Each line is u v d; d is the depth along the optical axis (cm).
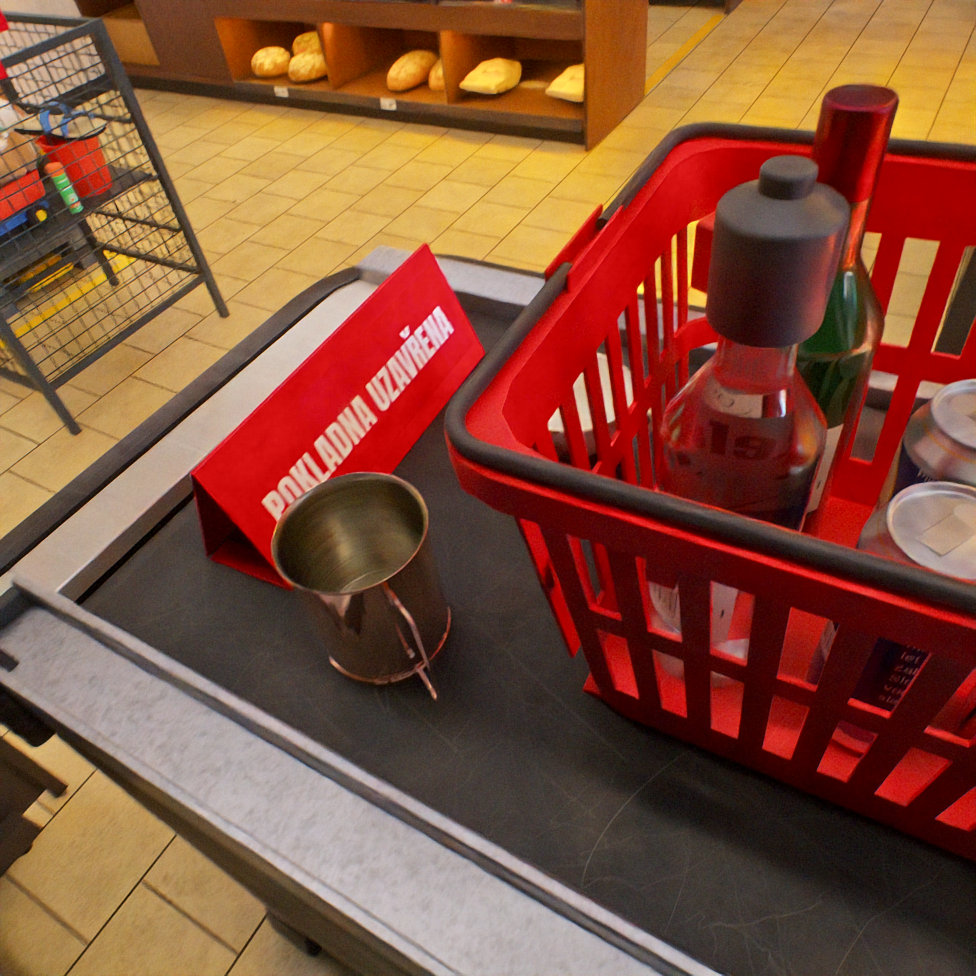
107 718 49.6
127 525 60.9
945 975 35.4
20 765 123.2
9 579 58.2
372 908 40.1
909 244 221.5
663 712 42.3
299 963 110.7
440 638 48.4
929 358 46.2
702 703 38.7
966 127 267.8
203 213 285.1
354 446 58.9
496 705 47.1
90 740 46.9
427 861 41.4
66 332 237.3
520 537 56.1
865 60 318.6
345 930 46.5
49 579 57.8
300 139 324.5
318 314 79.2
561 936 38.3
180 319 235.4
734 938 37.3
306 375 55.3
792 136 42.9
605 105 286.3
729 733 40.5
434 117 315.3
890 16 350.9
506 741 45.4
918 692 28.3
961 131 266.1
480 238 250.3
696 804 41.8
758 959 36.6
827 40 338.7
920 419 37.7
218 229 274.7
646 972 36.9
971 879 37.9
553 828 41.7
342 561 50.8
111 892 120.3
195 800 43.5
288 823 43.7
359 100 321.4
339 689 49.0
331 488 46.3
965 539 31.7
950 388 37.9
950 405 37.2
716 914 38.1
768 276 26.5
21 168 170.0
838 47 331.6
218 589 55.8
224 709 47.5
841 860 39.1
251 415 51.9
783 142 43.7
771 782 42.2
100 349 199.5
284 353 75.0
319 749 44.2
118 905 118.9
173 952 113.5
